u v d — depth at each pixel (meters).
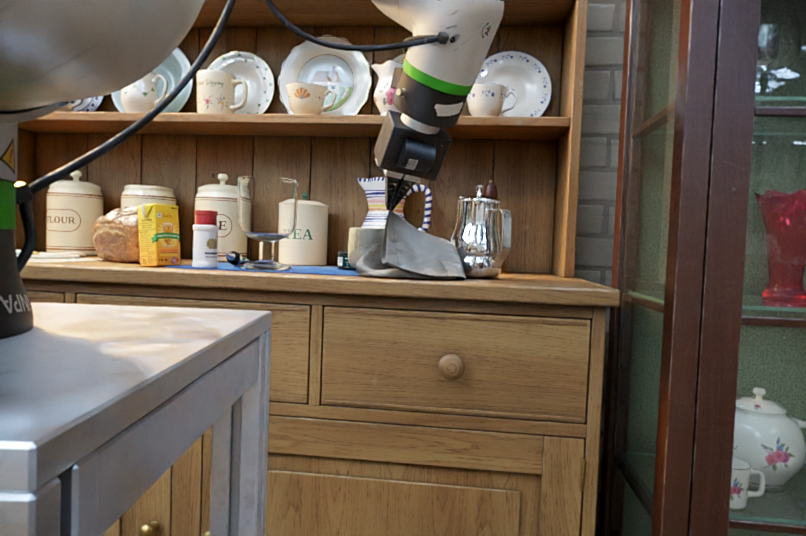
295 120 1.172
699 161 0.753
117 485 0.232
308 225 1.211
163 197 1.266
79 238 1.280
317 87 1.187
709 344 0.760
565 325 0.849
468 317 0.864
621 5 1.260
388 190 0.906
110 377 0.255
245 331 0.422
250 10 1.226
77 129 1.339
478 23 0.719
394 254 0.867
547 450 0.859
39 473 0.175
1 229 0.347
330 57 1.297
